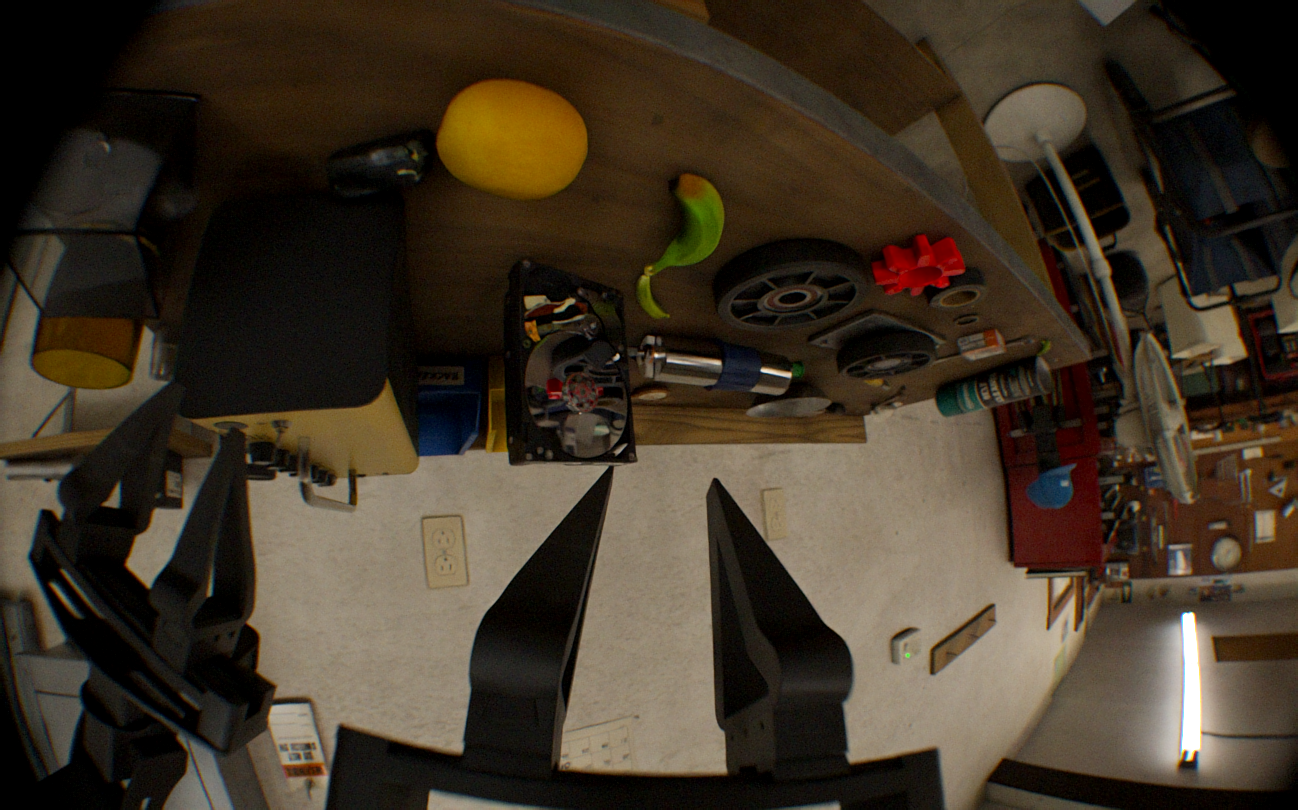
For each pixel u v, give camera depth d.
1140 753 1.251
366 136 0.146
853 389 0.808
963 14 0.565
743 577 0.119
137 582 0.106
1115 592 3.271
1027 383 0.610
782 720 0.093
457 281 0.305
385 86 0.122
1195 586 2.433
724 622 0.134
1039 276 0.632
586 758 0.687
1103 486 1.286
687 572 0.831
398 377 0.229
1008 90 0.771
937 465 1.360
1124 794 0.979
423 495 0.619
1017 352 0.585
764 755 0.093
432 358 0.445
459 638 0.619
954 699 1.338
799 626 0.108
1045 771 1.402
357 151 0.145
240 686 0.118
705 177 0.227
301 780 0.438
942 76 0.618
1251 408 1.625
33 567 0.060
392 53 0.107
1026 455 1.561
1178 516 2.650
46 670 0.168
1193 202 0.479
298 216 0.158
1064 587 2.359
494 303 0.353
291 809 0.426
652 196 0.242
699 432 0.851
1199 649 1.748
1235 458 2.054
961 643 1.337
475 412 0.495
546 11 0.109
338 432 0.210
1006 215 0.662
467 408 0.556
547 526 0.712
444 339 0.406
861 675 1.061
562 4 0.110
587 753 0.689
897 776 0.087
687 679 0.806
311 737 0.463
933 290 0.356
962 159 0.711
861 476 1.126
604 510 0.137
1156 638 2.247
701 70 0.148
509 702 0.086
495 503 0.674
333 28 0.084
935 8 0.574
